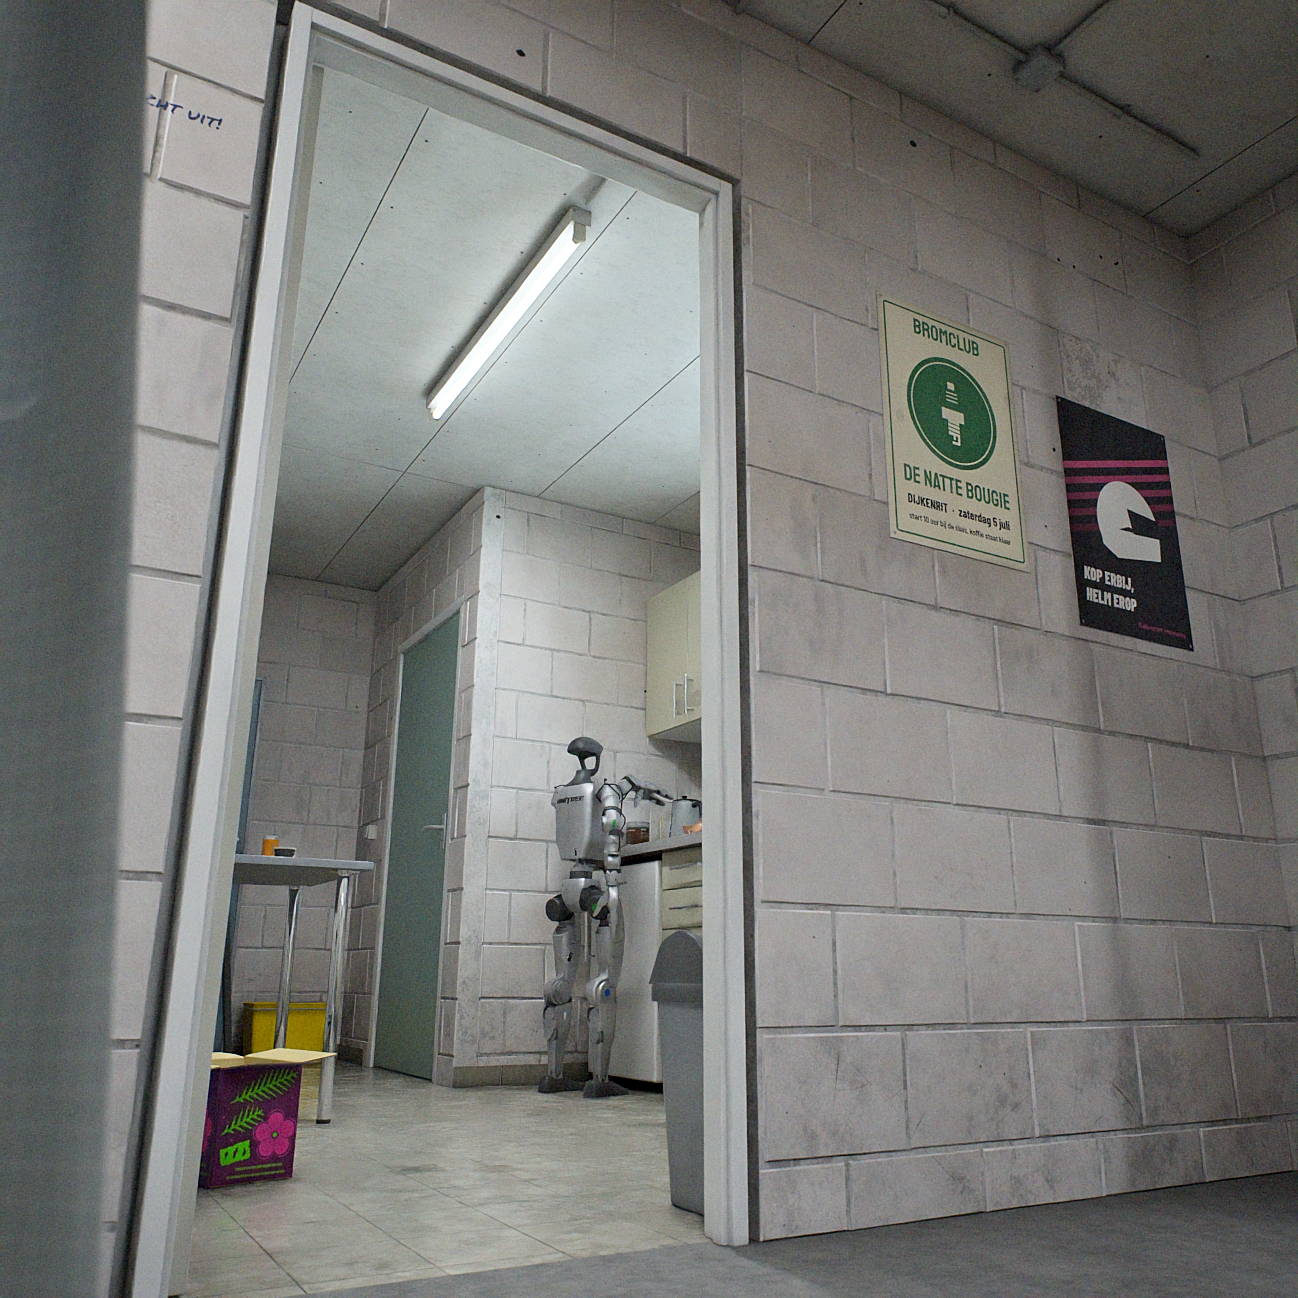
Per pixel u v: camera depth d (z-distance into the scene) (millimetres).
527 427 4372
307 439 4483
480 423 4343
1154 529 2798
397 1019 4897
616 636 5049
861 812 2093
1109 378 2868
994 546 2470
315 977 5596
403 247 3296
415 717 5329
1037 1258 1685
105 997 317
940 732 2249
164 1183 1379
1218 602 2870
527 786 4645
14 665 375
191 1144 1482
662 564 5279
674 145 2276
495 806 4551
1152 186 3022
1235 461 3000
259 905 5550
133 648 1513
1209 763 2682
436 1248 1721
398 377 4013
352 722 6011
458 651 4869
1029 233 2845
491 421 4326
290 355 1831
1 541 394
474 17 2090
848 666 2167
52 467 392
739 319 2275
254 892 5548
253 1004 5129
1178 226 3181
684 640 4808
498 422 4334
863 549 2266
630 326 3688
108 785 333
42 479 393
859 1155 1911
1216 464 3029
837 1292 1495
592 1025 3975
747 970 1916
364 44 1952
